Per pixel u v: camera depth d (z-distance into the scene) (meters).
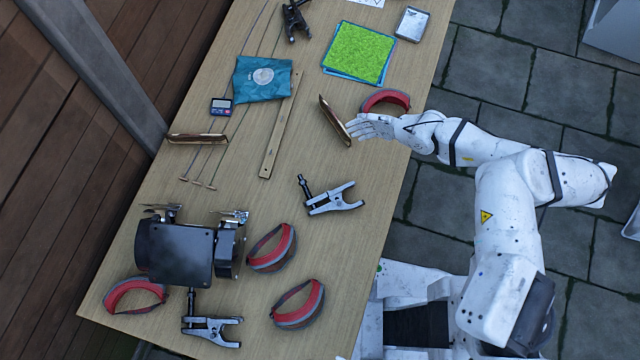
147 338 1.229
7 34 0.796
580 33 2.628
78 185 1.131
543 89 2.496
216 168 1.401
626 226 2.202
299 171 1.404
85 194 1.172
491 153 1.035
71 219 1.147
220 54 1.541
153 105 1.305
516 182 0.740
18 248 0.993
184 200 1.364
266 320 1.252
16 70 0.839
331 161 1.417
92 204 1.217
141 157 1.396
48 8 0.825
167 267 1.137
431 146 1.116
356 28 1.579
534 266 0.639
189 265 1.134
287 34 1.534
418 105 1.492
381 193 1.385
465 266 2.155
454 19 2.643
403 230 2.208
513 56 2.566
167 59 1.362
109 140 1.200
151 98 1.343
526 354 0.629
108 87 1.071
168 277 1.143
